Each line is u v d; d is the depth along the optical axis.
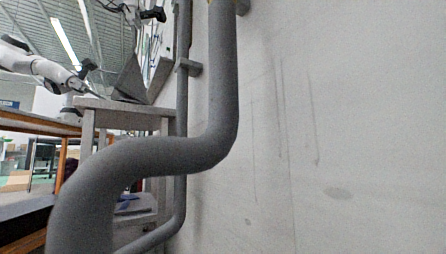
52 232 0.104
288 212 0.234
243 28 0.358
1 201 1.810
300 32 0.236
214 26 0.201
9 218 0.654
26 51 0.988
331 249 0.185
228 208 0.365
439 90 0.127
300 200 0.220
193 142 0.160
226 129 0.178
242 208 0.323
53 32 7.160
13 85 9.931
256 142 0.300
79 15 6.348
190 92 0.638
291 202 0.231
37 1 5.597
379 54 0.159
